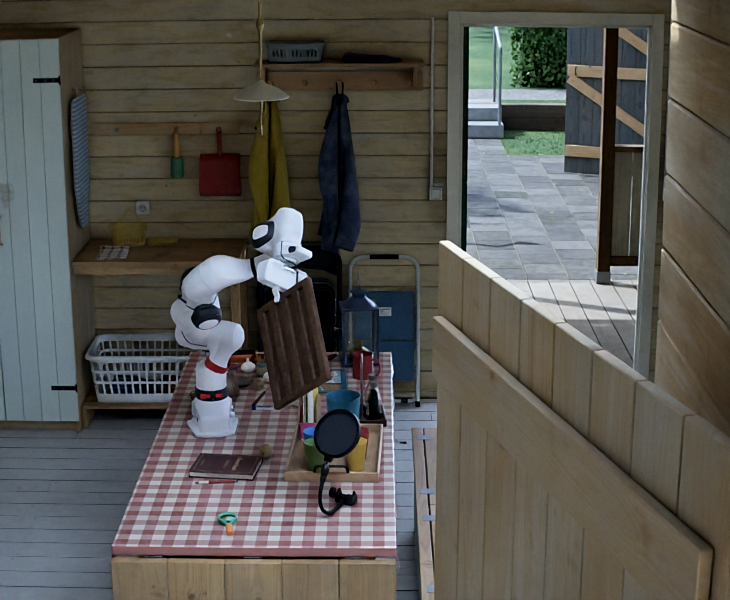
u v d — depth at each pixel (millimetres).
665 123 7313
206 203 7448
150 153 7377
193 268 4837
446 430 2526
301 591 4233
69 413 7202
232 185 7369
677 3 2077
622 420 1812
